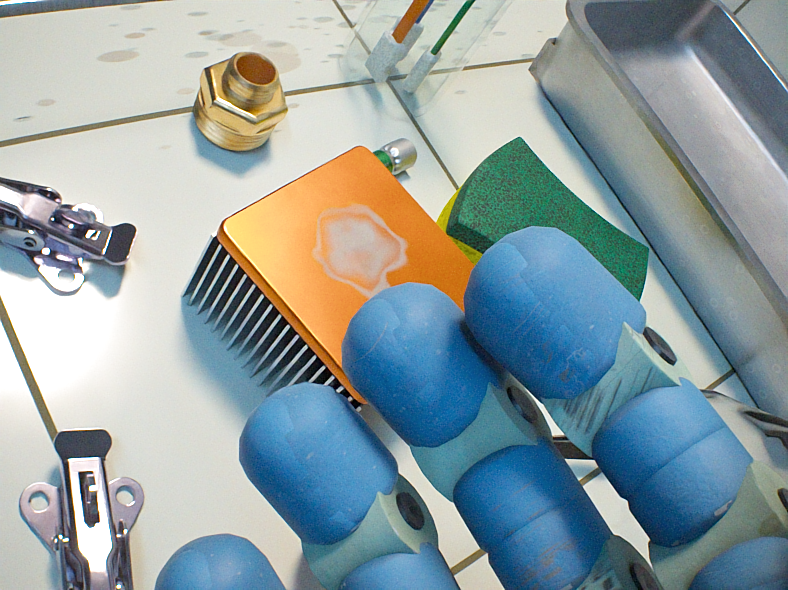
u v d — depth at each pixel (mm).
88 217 244
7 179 246
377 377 88
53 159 272
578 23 384
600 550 81
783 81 476
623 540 86
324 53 363
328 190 262
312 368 257
